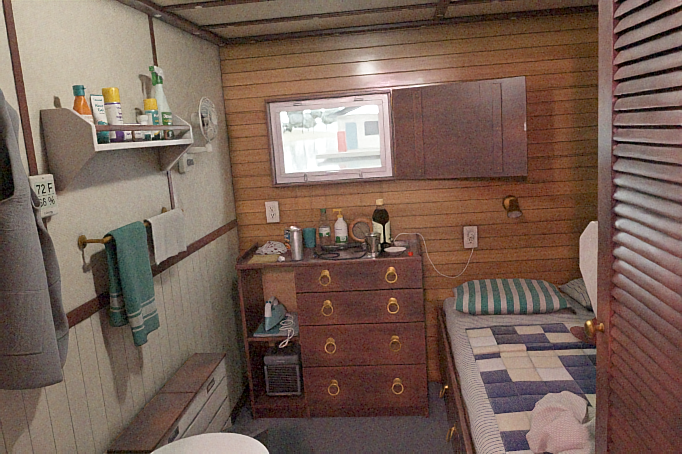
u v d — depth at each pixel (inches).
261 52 119.51
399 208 122.59
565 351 87.62
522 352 88.47
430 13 106.62
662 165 32.77
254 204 125.70
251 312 118.22
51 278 52.47
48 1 61.39
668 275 32.58
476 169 110.65
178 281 92.92
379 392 112.62
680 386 31.87
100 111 65.50
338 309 110.32
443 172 113.64
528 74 114.90
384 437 107.32
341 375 112.77
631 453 38.96
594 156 116.50
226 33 111.75
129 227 70.15
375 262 107.38
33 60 58.37
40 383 49.44
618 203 39.81
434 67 116.53
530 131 116.90
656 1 32.56
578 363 83.02
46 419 57.45
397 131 116.20
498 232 121.37
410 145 115.56
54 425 58.69
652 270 34.45
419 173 115.49
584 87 114.32
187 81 101.48
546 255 121.21
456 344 97.80
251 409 122.28
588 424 59.73
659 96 32.47
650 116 33.67
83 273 65.59
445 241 122.89
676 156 30.54
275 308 120.41
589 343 87.77
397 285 108.24
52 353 50.52
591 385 75.97
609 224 40.76
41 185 57.04
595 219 118.80
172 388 82.31
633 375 38.43
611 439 43.48
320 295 110.17
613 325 41.85
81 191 66.07
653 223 33.80
